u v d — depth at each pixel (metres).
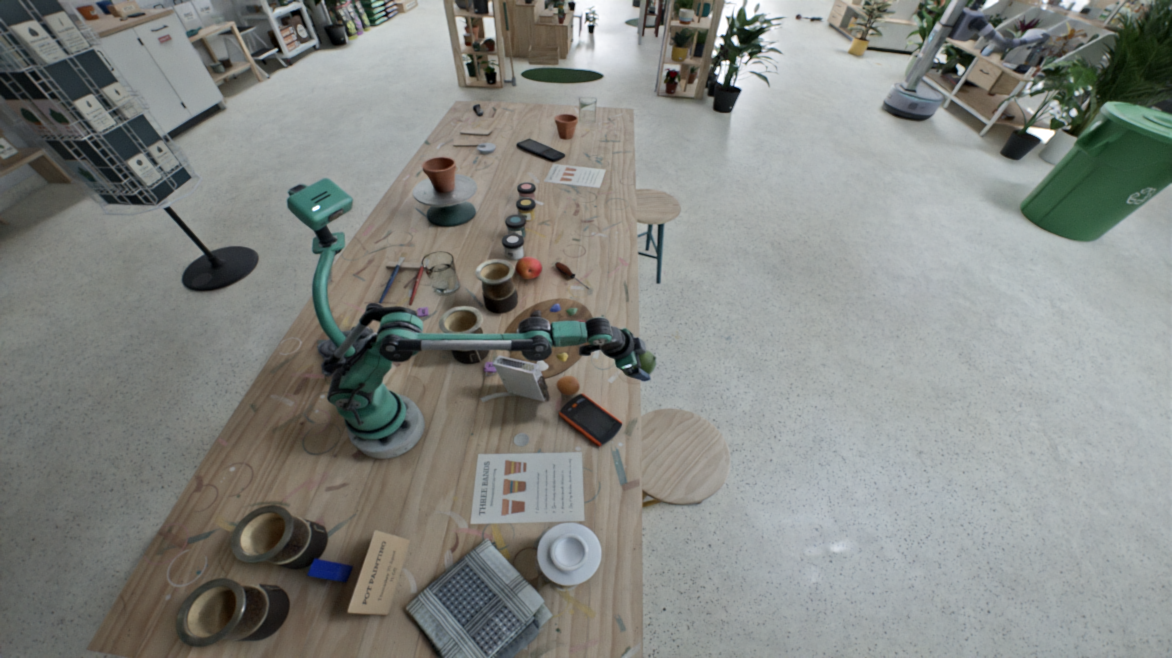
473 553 0.710
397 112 3.714
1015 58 3.782
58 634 1.119
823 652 1.202
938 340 2.091
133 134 1.600
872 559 1.387
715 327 2.094
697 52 3.998
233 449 0.833
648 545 1.408
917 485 1.571
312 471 0.813
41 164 2.685
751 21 3.450
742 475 1.587
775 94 4.404
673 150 3.364
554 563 0.638
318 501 0.775
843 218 2.811
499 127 1.888
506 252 1.247
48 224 2.485
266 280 2.200
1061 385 1.918
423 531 0.750
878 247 2.607
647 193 2.087
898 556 1.394
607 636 0.652
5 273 2.165
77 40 1.345
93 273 2.190
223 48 4.159
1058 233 2.809
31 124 1.405
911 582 1.337
